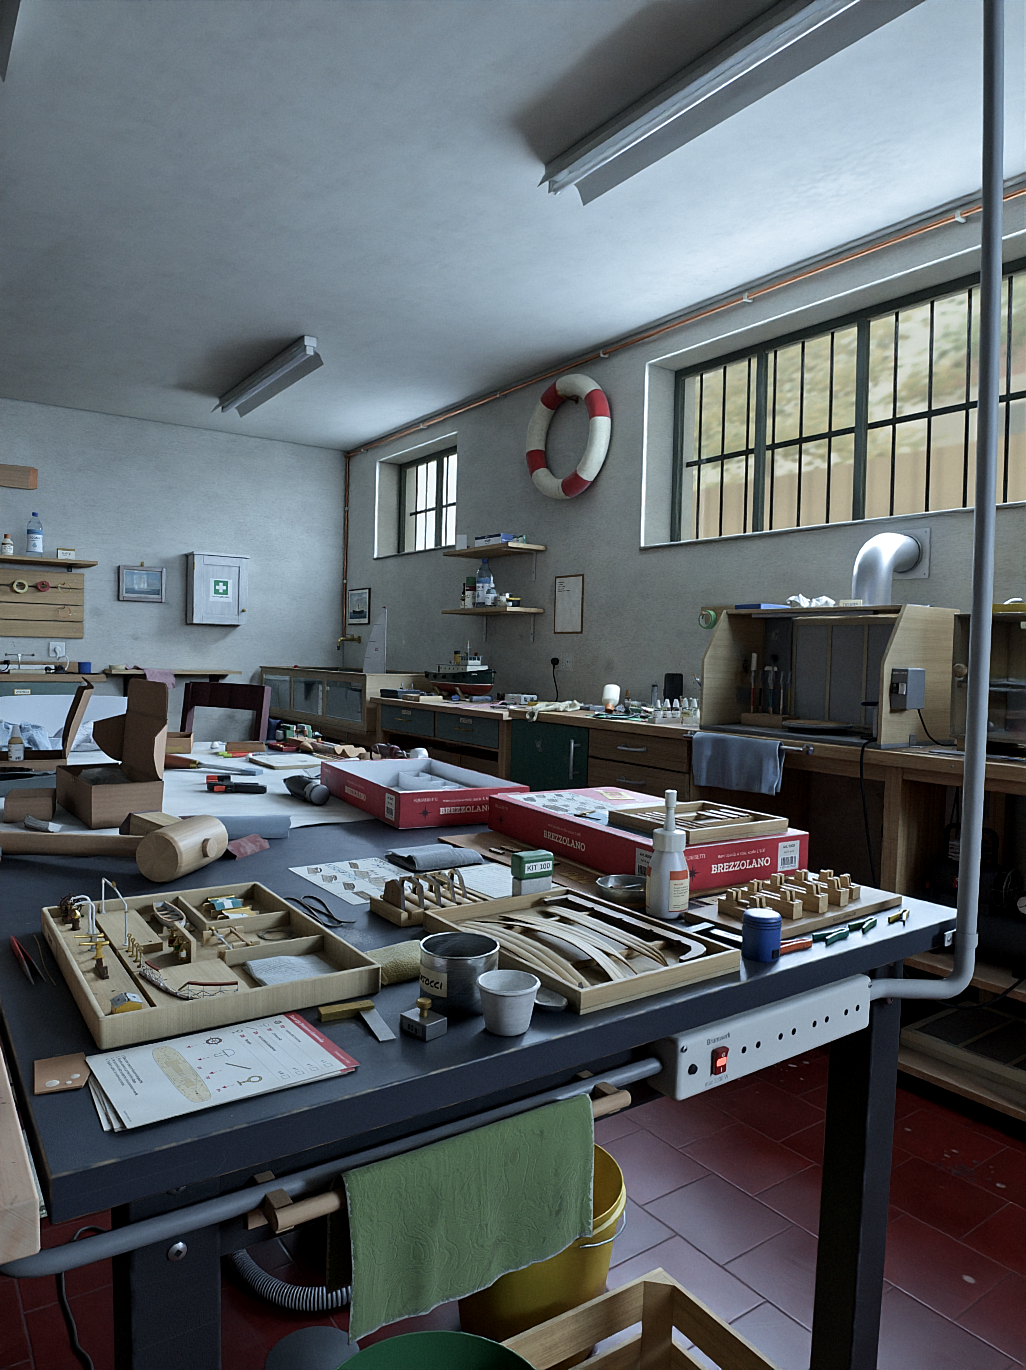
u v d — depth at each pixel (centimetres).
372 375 436.8
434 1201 55.9
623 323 359.5
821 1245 98.2
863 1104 94.2
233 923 80.8
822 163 236.9
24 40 192.6
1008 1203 164.1
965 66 194.1
